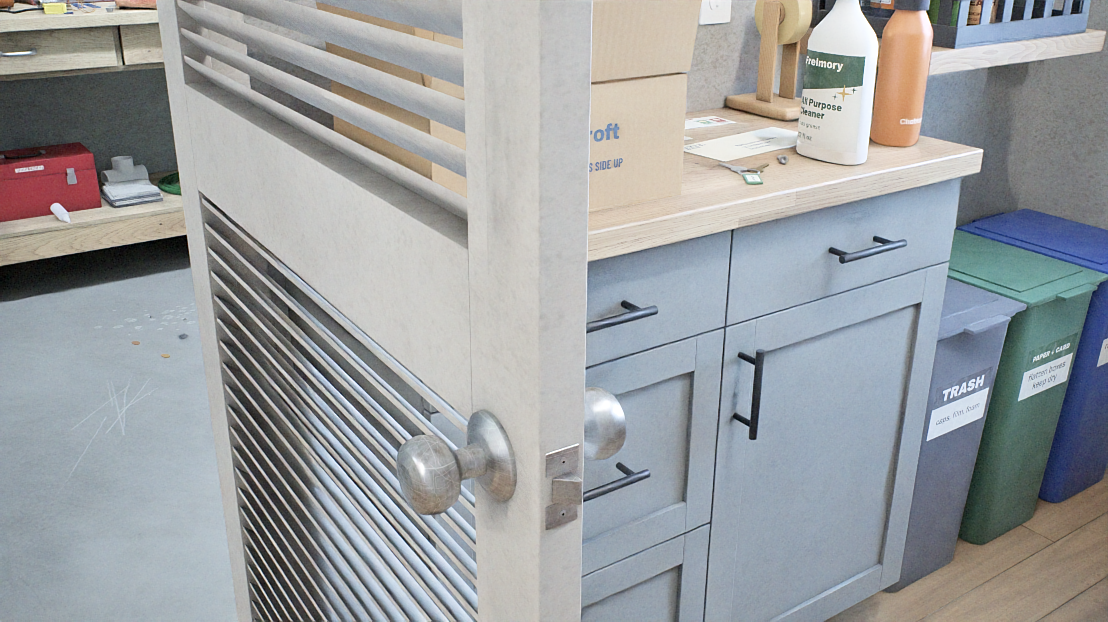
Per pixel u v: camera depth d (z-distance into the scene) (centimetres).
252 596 152.6
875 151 158.2
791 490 164.9
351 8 84.6
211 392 145.9
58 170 346.0
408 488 68.2
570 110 59.1
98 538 219.6
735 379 147.2
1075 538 223.1
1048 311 201.2
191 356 304.1
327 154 92.8
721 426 148.7
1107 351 222.3
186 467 246.5
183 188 135.6
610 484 133.3
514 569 72.7
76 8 335.1
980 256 217.1
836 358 160.8
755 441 155.6
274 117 107.1
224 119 112.6
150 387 285.2
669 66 126.5
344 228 87.9
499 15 59.6
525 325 64.3
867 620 197.5
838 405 165.0
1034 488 224.9
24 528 222.8
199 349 308.6
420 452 67.4
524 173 60.7
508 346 66.8
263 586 145.9
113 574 208.3
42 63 320.8
